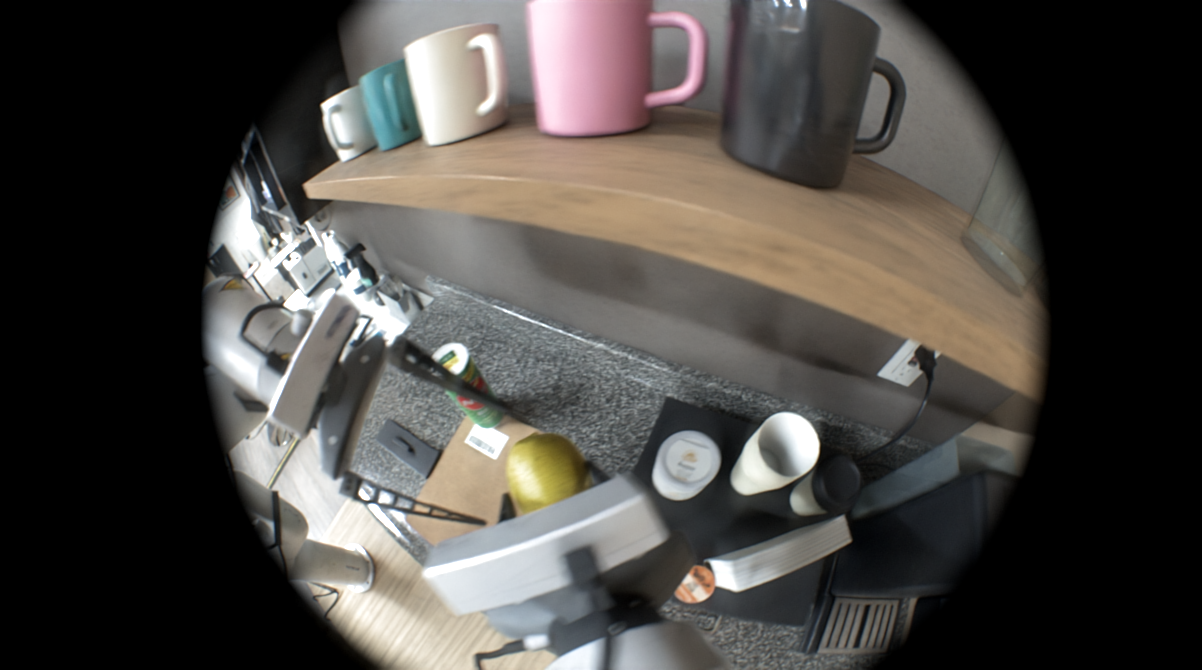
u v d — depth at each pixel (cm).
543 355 65.2
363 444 48.2
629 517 9.5
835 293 10.4
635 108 16.1
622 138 16.7
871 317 10.1
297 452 115.2
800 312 37.2
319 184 22.6
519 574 8.1
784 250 10.3
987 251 11.7
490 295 66.9
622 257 43.8
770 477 29.4
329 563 29.4
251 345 8.5
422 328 70.1
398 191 17.1
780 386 48.7
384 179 16.7
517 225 47.6
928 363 27.1
